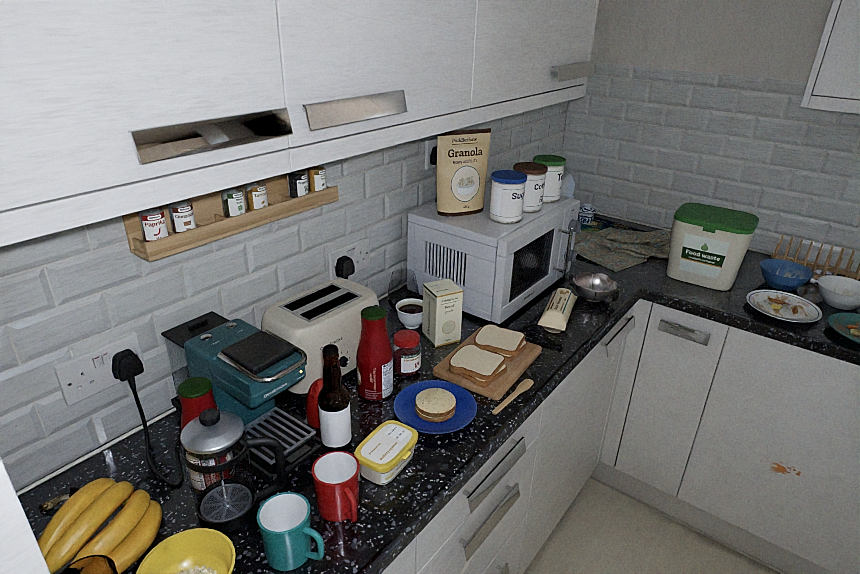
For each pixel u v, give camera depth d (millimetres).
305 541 876
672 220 2251
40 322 949
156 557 843
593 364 1670
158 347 1147
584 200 2445
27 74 575
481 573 1406
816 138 1875
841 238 1931
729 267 1754
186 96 714
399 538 944
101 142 650
